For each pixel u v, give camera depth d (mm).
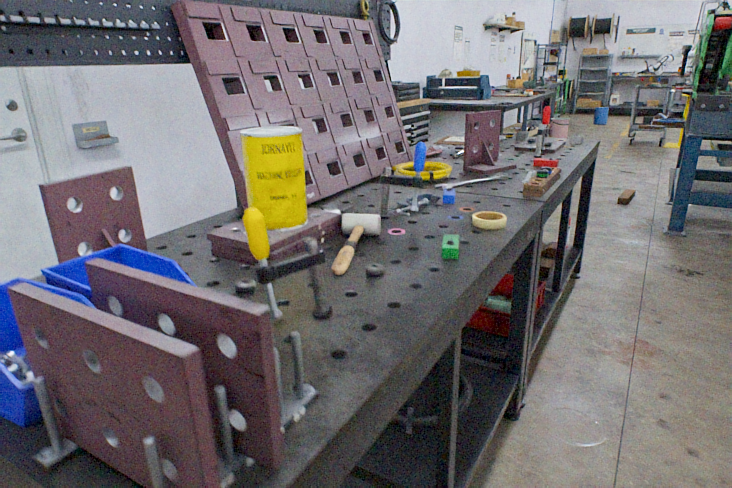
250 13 1542
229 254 1211
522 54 9133
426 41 5658
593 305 2764
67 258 1019
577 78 11846
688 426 1847
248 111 1476
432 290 1030
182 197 3056
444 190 1701
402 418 1553
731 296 2828
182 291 553
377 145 2037
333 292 1032
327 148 1765
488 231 1376
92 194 1049
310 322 914
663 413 1917
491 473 1659
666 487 1588
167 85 2840
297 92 1677
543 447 1764
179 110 2937
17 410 653
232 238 1188
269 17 1620
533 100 5567
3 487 669
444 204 1645
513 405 1874
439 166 2100
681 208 3776
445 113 6483
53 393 599
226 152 1420
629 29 11433
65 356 548
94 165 2545
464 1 6439
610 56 11361
